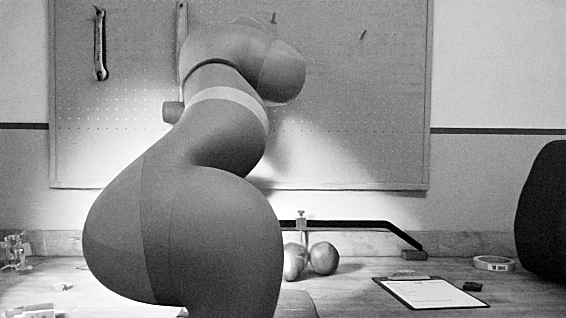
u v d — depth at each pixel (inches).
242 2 59.36
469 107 61.71
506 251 61.82
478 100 61.71
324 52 60.03
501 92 61.79
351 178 60.85
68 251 59.55
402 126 60.83
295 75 38.59
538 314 42.01
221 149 30.34
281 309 42.17
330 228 61.64
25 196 59.90
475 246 61.62
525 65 61.77
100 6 58.69
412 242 59.94
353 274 53.25
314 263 51.34
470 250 61.62
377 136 60.75
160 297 25.24
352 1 59.90
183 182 25.21
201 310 24.78
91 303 43.44
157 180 25.58
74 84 58.96
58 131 59.12
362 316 41.09
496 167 62.17
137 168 27.16
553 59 61.88
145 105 59.41
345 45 60.10
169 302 25.59
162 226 24.12
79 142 59.28
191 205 24.39
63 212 60.17
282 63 37.90
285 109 60.13
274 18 58.82
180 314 40.69
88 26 58.73
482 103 61.75
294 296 45.54
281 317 40.34
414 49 60.47
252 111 32.16
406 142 60.93
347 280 51.04
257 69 37.48
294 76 38.55
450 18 61.12
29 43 59.14
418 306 43.14
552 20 61.66
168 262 24.06
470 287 48.20
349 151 60.69
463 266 57.21
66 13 58.56
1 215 59.88
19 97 59.37
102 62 58.44
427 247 61.38
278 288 26.33
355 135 60.63
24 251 53.18
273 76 37.79
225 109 31.16
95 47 58.31
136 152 59.61
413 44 61.07
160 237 24.04
